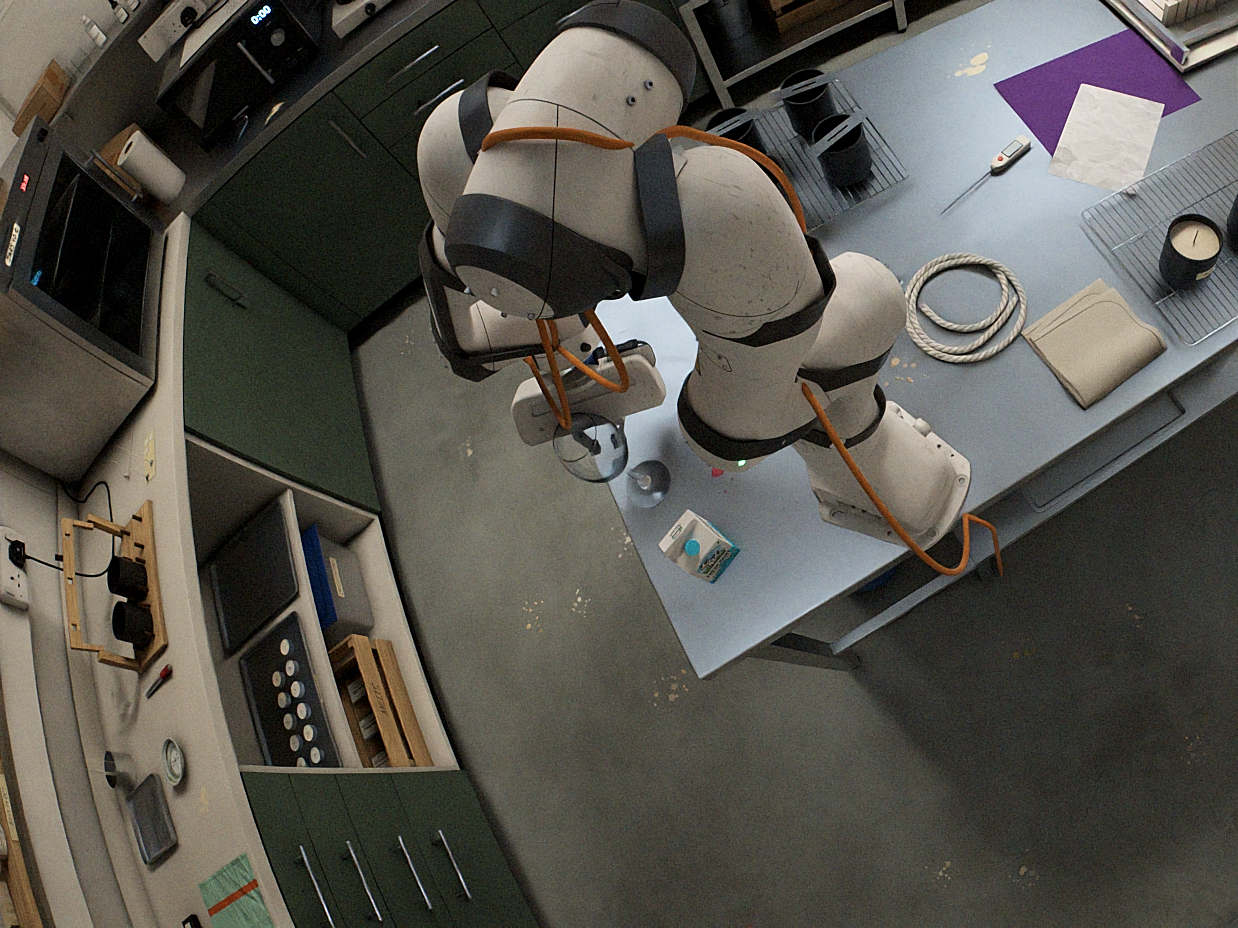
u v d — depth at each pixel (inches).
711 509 40.12
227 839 30.93
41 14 27.24
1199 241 41.90
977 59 51.02
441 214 17.42
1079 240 45.82
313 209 63.70
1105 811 66.45
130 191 47.07
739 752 67.91
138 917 24.75
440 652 69.99
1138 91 50.03
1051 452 41.31
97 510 38.54
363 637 61.41
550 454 78.05
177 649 35.30
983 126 48.88
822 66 96.80
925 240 45.82
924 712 69.61
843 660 63.28
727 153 18.14
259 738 47.83
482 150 14.81
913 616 72.73
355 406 74.93
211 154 52.20
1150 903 63.34
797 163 47.96
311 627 52.67
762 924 62.15
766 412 25.59
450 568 73.29
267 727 48.85
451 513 75.48
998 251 45.54
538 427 34.27
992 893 63.76
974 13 52.75
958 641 71.95
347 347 78.25
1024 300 43.98
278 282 66.15
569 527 75.25
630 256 17.06
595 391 34.78
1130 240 45.13
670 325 43.94
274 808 35.75
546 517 75.57
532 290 15.14
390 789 50.07
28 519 30.36
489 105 16.67
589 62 15.48
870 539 39.66
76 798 24.66
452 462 77.58
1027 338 43.51
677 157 17.57
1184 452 78.42
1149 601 73.27
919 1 101.15
